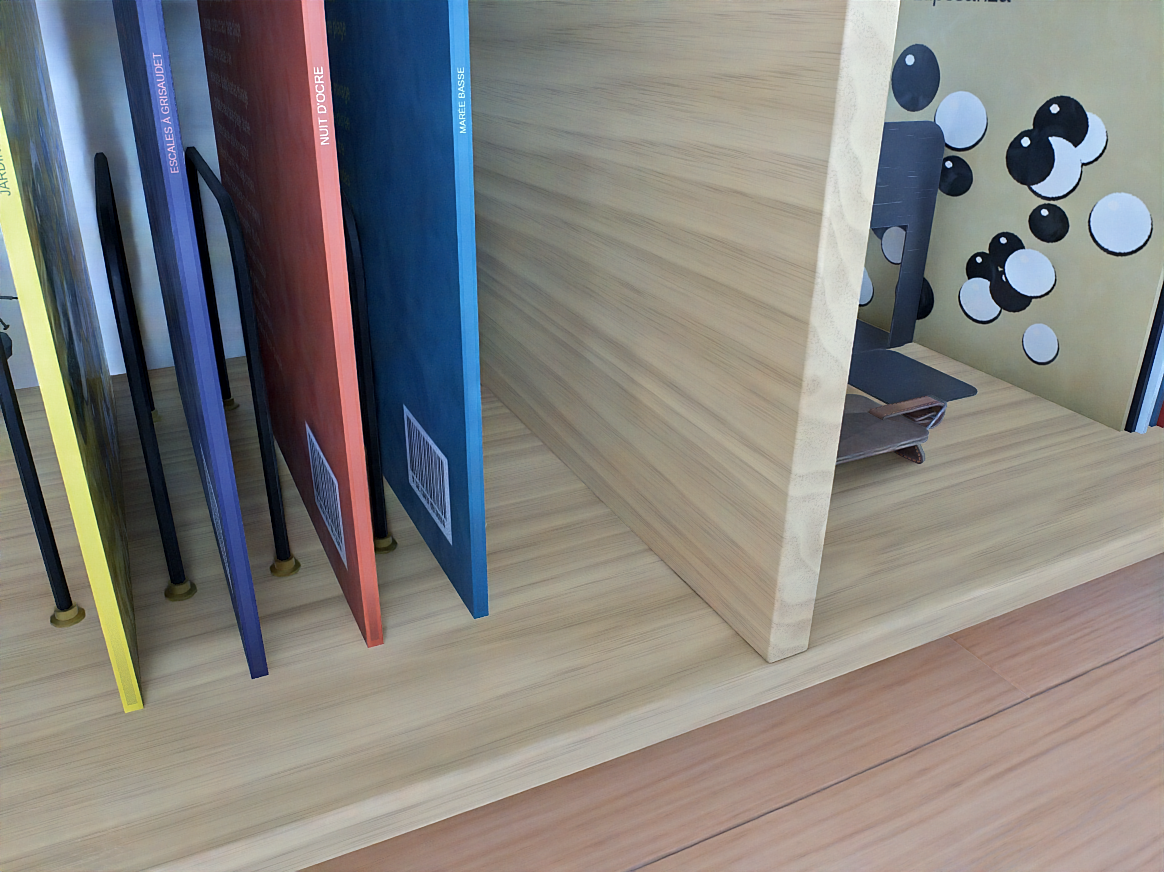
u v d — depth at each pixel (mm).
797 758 504
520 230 506
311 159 292
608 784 485
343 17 403
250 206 453
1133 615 624
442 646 368
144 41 252
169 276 374
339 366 315
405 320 398
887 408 518
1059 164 561
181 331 356
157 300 617
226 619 381
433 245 342
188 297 284
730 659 363
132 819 286
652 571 419
